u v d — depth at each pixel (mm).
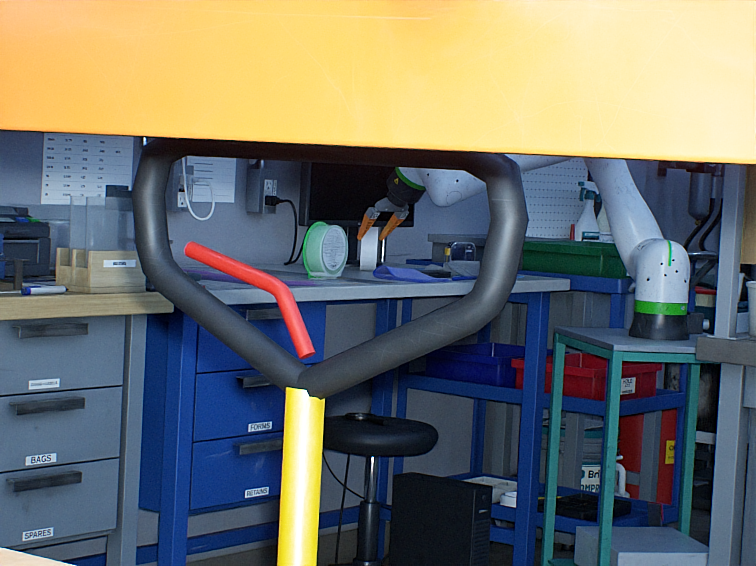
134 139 4665
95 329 3757
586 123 746
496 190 1328
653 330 4725
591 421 6137
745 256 3445
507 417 6003
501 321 5997
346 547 5496
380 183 5266
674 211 6946
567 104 751
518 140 766
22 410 3586
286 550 1451
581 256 5189
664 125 725
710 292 6662
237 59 859
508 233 1326
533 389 5105
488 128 775
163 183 1548
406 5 799
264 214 5085
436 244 5491
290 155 1448
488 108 774
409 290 4529
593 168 4910
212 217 4919
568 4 750
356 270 4991
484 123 776
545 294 5098
